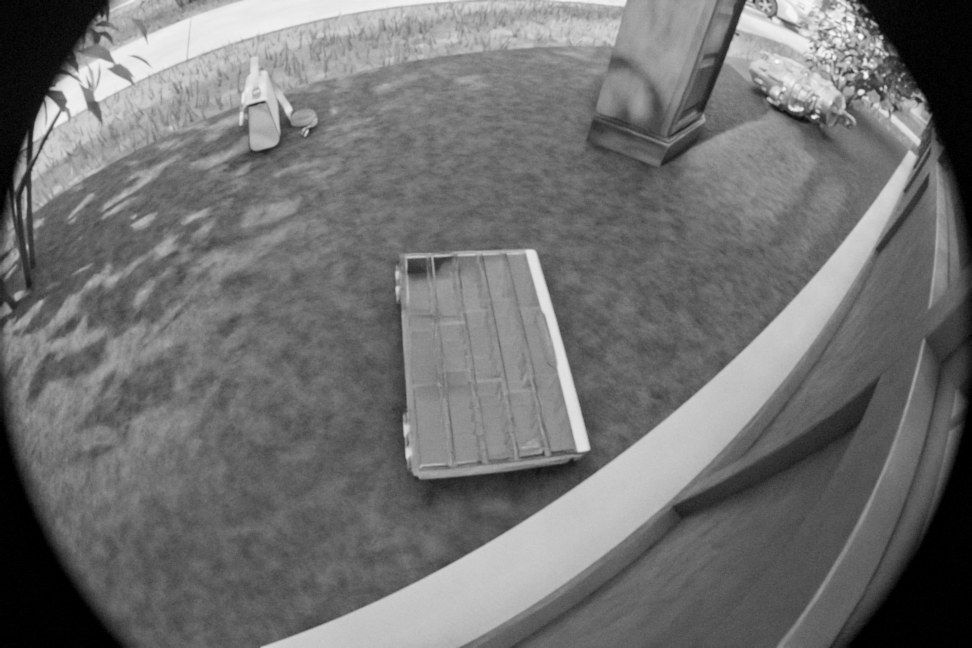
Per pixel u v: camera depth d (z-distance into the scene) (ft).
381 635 1.341
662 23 2.472
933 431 0.397
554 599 1.369
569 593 1.386
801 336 2.487
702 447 1.962
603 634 0.857
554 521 1.708
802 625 0.272
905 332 0.707
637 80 2.927
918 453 0.397
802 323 2.561
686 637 0.557
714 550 0.909
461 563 1.567
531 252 2.385
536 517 1.713
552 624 1.257
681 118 3.288
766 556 0.630
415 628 1.379
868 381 0.743
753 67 5.370
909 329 0.684
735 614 0.404
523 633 1.281
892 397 0.535
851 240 3.409
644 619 0.787
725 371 2.248
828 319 2.633
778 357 2.354
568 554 1.624
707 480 1.519
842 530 0.364
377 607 1.412
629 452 1.923
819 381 1.622
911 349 0.591
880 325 1.266
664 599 0.830
